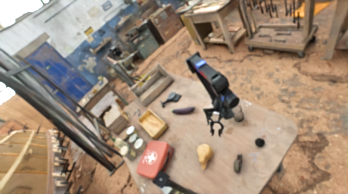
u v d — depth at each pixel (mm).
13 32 3080
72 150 3329
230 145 860
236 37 2631
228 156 822
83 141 1921
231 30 2842
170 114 1299
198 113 1152
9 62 1523
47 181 1629
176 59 3632
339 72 1465
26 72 1665
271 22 2747
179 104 1326
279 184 1141
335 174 1012
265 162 696
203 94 1260
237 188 684
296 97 1563
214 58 2890
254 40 2345
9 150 2087
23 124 3806
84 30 3871
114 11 4142
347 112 1215
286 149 680
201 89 1312
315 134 1235
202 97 1243
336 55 1596
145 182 966
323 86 1467
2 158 1773
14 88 1290
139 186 965
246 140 829
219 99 732
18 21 3060
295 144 1277
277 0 3196
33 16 3172
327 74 1524
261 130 818
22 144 2157
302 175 1097
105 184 2099
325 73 1545
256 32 2441
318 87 1490
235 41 2585
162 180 492
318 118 1304
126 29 4513
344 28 1568
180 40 4312
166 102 1434
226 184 724
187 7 2942
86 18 3799
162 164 930
